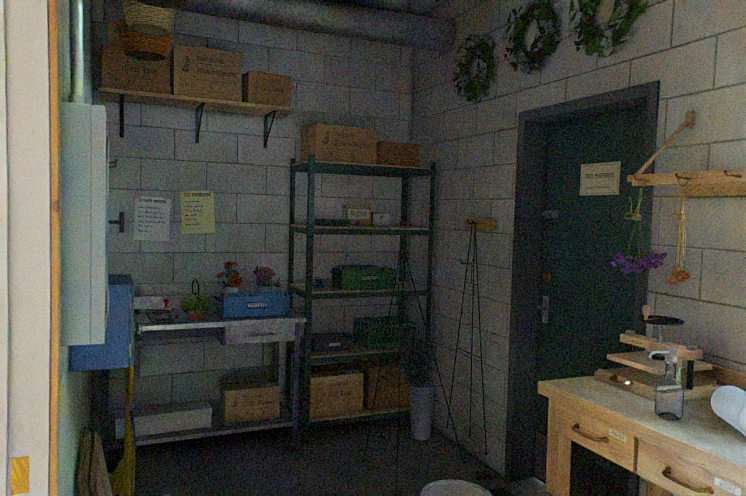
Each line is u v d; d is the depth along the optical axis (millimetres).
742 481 1510
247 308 3628
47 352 1147
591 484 3043
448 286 4034
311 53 4198
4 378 1113
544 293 3367
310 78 4206
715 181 1935
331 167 3835
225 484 3277
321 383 3961
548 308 3252
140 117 3782
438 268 4159
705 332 2300
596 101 2796
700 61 2327
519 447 3405
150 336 3367
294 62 4153
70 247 1293
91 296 1315
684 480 1685
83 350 1680
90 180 1301
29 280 1128
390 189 4507
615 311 2897
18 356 1129
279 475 3399
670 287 2440
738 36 2192
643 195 2548
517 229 3330
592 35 2798
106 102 3701
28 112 1111
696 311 2334
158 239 3865
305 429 3872
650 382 2103
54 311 1152
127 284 1718
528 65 3198
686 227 2374
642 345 2217
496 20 3547
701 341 2315
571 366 3171
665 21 2473
